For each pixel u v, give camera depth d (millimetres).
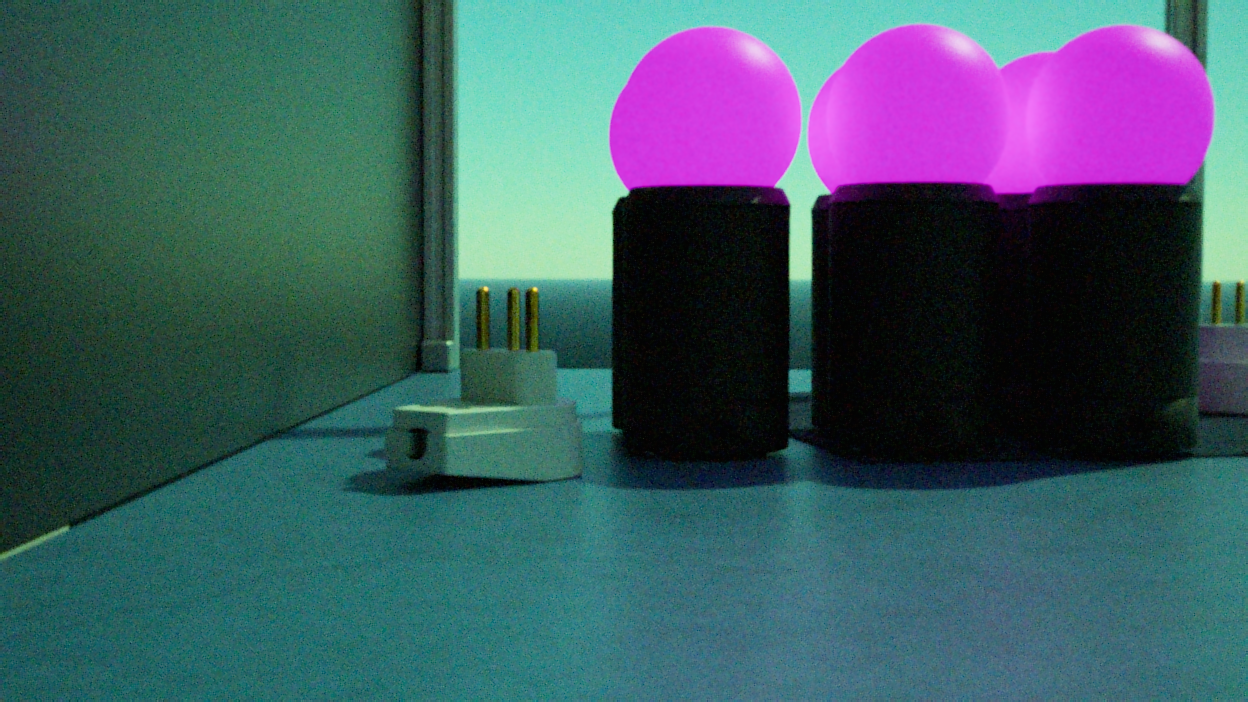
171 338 478
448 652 266
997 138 535
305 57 660
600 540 377
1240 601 309
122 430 434
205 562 347
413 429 469
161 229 468
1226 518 413
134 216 443
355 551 361
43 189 377
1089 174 536
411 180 951
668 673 253
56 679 248
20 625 286
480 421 466
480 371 491
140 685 245
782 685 246
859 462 530
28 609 299
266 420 596
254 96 576
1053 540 378
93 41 410
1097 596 314
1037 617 295
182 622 288
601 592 316
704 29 539
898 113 525
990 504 436
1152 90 523
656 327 532
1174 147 528
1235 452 554
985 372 538
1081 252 533
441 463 458
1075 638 278
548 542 374
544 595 313
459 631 282
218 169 529
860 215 535
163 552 359
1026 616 295
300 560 350
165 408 472
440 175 998
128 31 438
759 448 534
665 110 525
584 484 474
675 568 342
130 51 440
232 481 479
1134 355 529
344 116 744
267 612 297
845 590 319
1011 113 596
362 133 791
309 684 246
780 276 538
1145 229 527
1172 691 243
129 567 341
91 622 288
